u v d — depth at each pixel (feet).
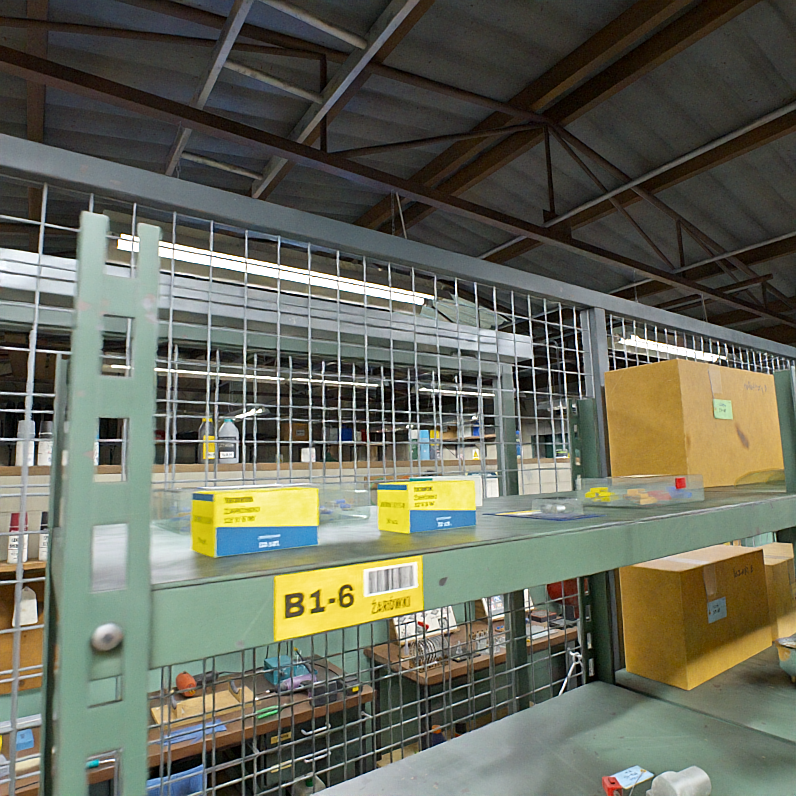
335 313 2.790
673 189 11.747
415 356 2.953
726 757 2.336
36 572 7.069
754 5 7.389
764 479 3.634
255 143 6.068
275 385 31.206
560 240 9.024
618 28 7.648
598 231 13.573
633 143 10.386
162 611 0.835
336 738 7.289
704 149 6.680
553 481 13.264
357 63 5.120
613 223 13.150
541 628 10.388
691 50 8.336
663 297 16.826
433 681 8.261
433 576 1.140
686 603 3.141
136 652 0.795
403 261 2.942
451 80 8.652
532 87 9.013
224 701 7.195
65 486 0.830
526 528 1.444
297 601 0.961
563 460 13.575
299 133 6.238
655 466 3.266
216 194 2.356
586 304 3.835
